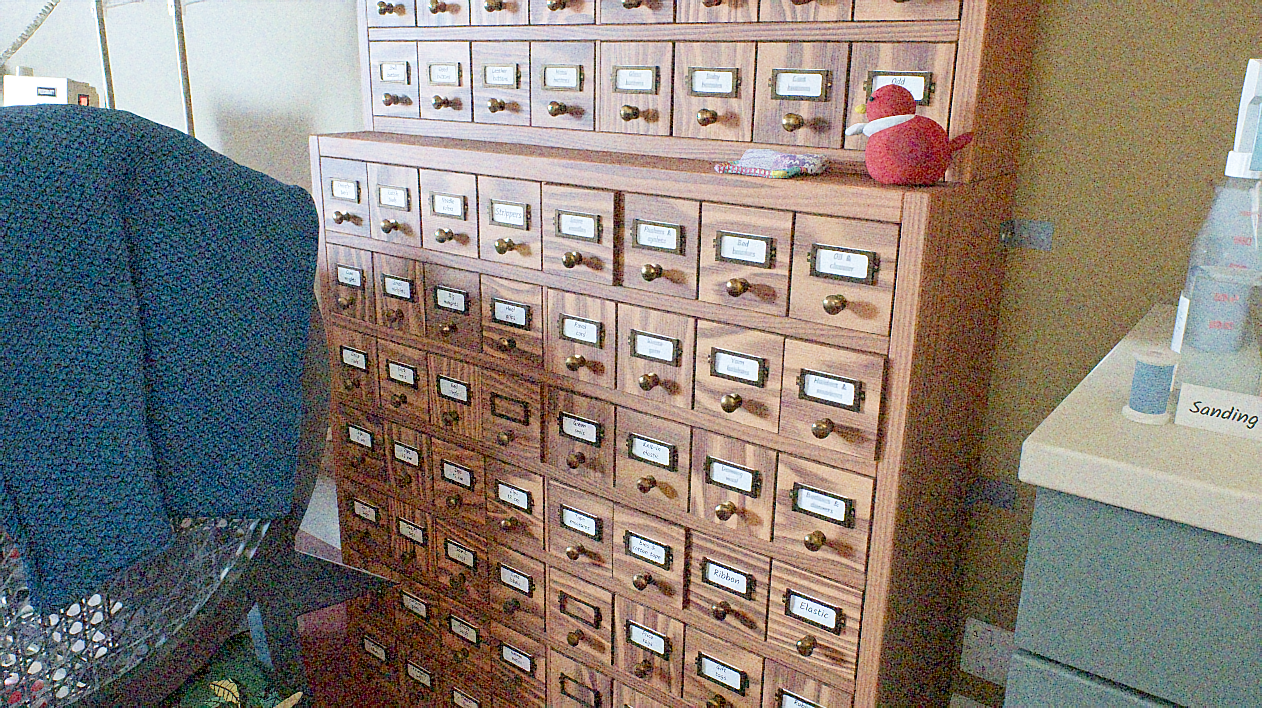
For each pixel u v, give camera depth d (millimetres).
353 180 1340
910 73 930
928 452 981
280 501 812
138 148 665
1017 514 1145
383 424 1426
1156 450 606
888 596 964
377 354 1397
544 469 1232
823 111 996
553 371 1181
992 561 1177
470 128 1320
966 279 976
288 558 904
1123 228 1006
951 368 991
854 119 978
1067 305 1058
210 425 745
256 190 765
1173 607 594
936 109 925
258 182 769
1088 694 640
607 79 1157
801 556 1016
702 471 1071
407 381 1364
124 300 658
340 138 1342
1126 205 1000
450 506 1337
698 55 1074
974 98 902
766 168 980
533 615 1309
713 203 988
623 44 1131
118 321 655
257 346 775
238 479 773
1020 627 659
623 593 1193
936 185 911
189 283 713
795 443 990
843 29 965
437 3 1284
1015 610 1173
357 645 1610
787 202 935
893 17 930
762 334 984
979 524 1177
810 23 985
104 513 652
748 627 1082
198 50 2013
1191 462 588
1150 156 976
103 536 652
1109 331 1037
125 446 655
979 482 1162
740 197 966
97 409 641
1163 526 588
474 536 1351
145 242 694
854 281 906
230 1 1903
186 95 1562
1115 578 612
